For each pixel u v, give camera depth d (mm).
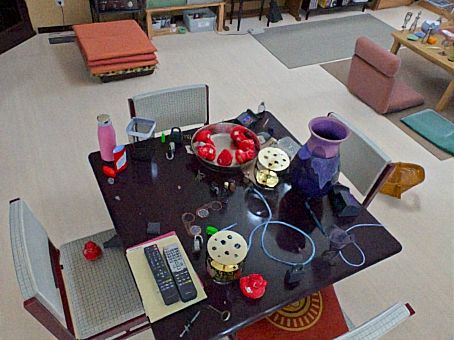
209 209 1553
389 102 3118
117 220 1475
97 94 3085
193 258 1379
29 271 1212
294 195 1652
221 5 3946
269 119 2050
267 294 1303
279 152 1609
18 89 3036
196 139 1815
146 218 1493
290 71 3638
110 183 1607
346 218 1583
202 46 3859
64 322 1756
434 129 3068
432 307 1971
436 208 2479
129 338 1726
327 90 3438
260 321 1413
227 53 3798
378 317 1199
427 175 2705
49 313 1241
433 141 2965
